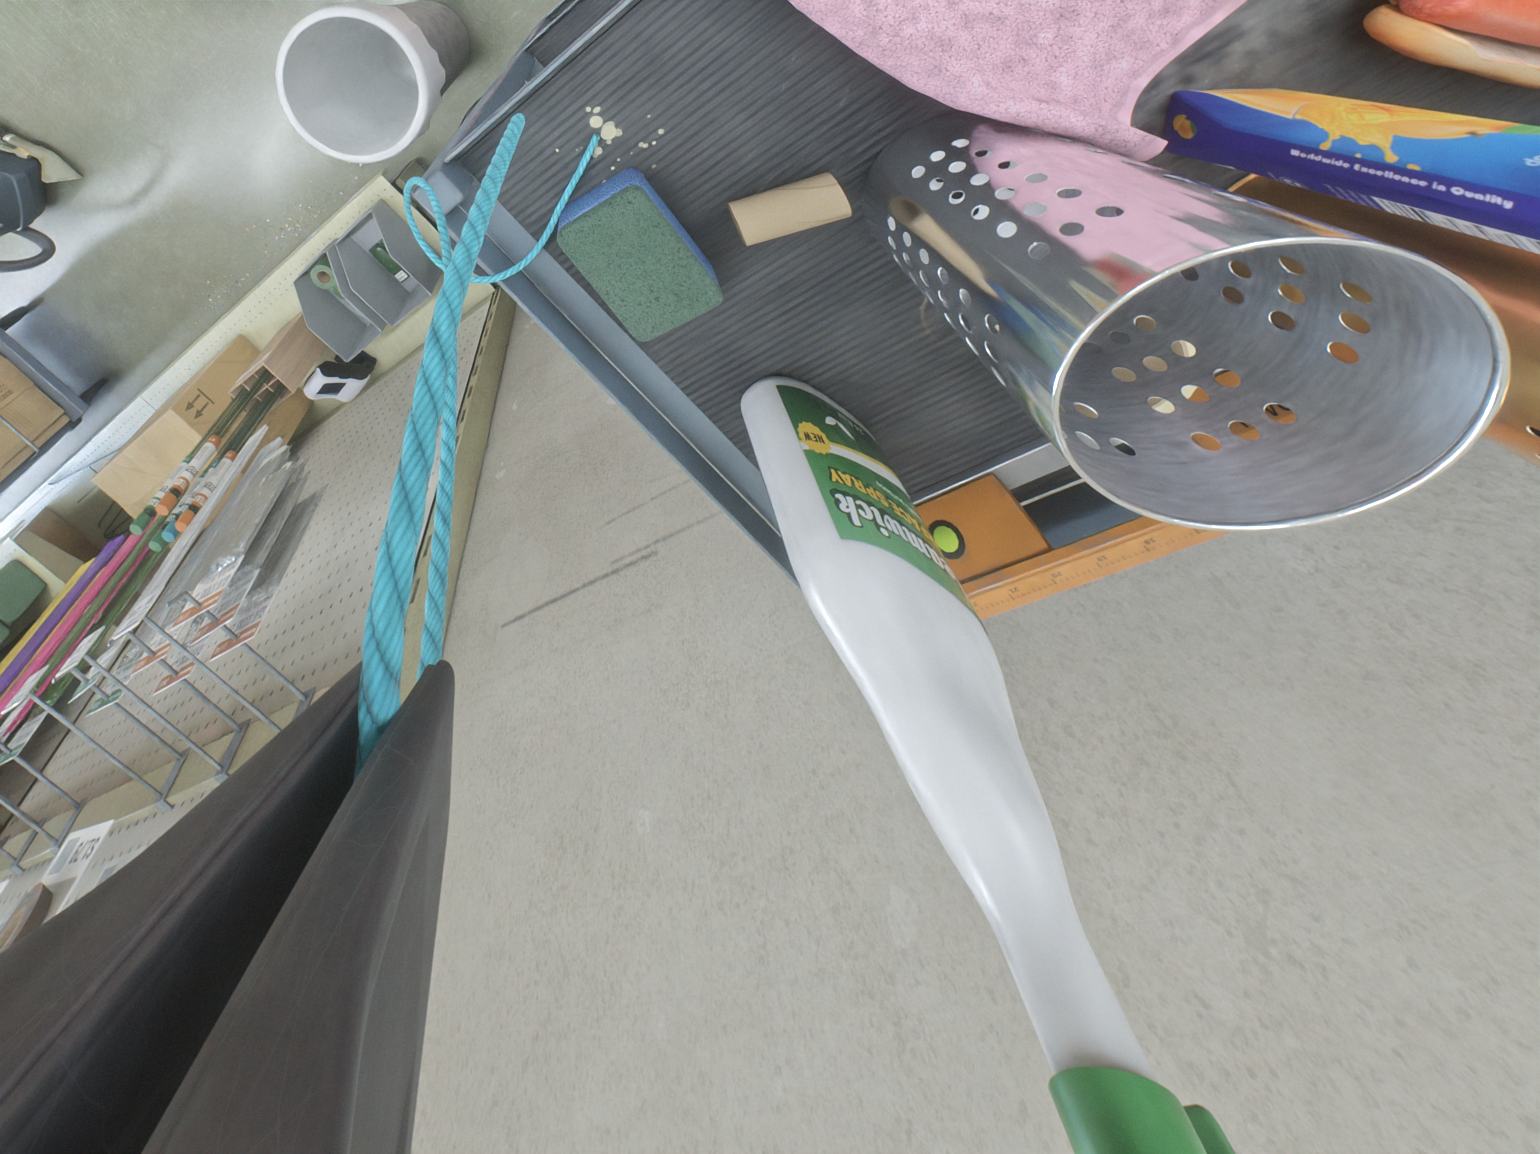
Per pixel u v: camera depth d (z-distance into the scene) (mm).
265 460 842
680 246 284
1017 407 313
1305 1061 194
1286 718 244
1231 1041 204
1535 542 234
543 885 389
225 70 1349
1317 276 177
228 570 577
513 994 356
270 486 674
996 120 255
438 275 1157
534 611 570
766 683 386
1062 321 163
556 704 480
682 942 321
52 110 1473
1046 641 309
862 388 326
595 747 432
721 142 298
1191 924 225
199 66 1358
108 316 1658
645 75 295
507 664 545
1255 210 156
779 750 354
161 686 606
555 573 588
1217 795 241
